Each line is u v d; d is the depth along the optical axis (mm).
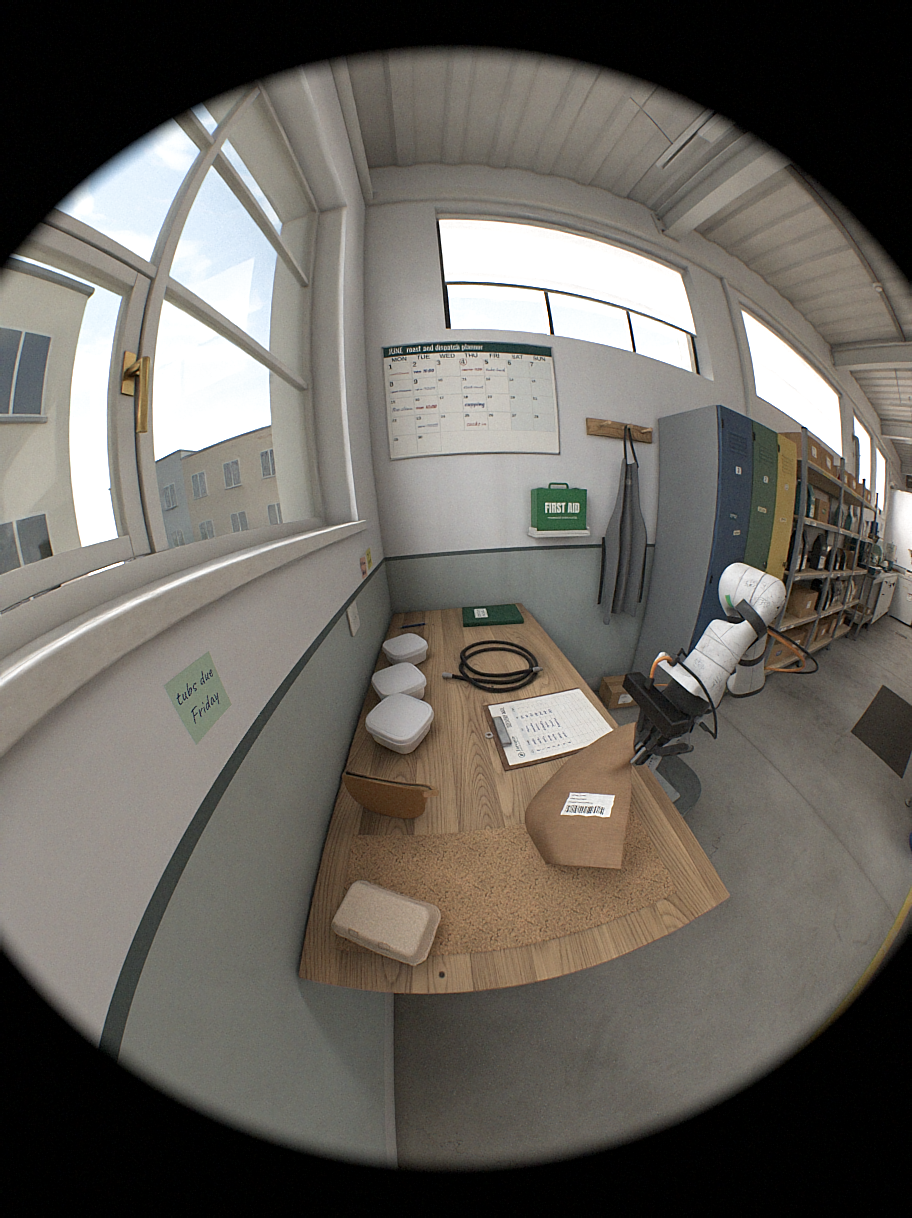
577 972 405
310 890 313
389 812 457
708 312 818
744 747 1042
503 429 1189
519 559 1443
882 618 1482
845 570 1154
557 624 1600
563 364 1066
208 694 244
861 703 763
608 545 1379
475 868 359
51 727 64
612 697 1589
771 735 1023
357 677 810
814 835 391
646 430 1135
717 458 857
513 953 220
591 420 1165
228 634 295
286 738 391
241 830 232
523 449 1229
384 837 419
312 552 569
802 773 699
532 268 873
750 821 663
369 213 607
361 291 824
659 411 1148
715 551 998
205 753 219
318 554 601
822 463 827
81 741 87
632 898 255
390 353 1015
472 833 424
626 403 1140
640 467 1275
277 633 413
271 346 665
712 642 297
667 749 318
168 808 148
